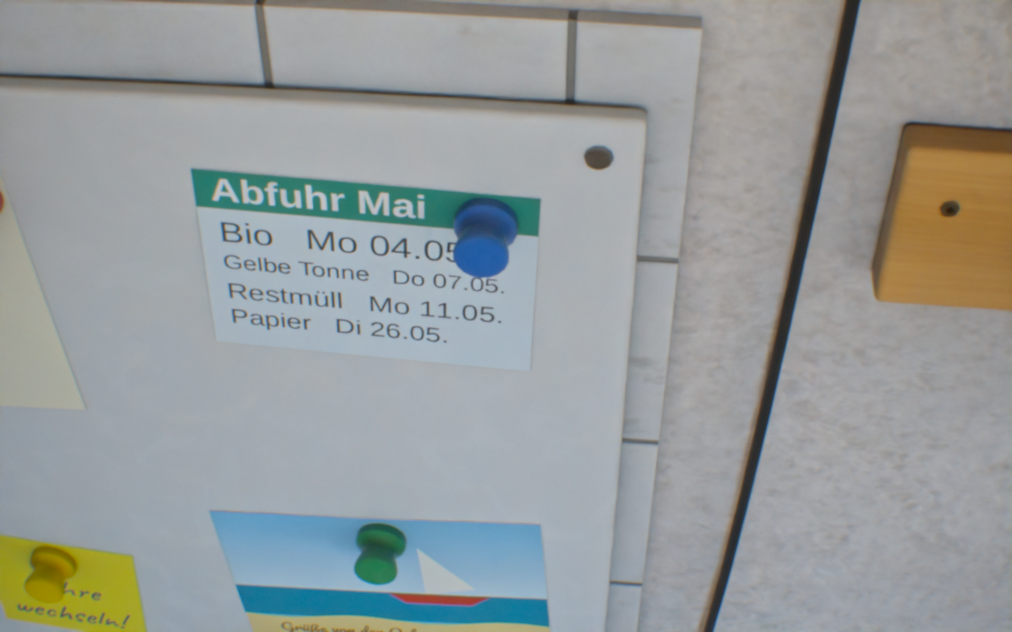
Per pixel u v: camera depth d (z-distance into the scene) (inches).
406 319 21.23
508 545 24.83
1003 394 22.19
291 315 21.41
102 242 20.77
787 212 20.10
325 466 23.84
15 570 27.03
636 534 24.97
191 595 26.97
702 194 20.03
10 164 19.88
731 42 18.26
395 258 20.41
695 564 25.94
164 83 19.17
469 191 19.46
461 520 24.50
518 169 19.12
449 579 25.71
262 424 23.25
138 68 19.03
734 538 24.51
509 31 18.11
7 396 23.39
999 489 23.77
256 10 18.31
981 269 19.64
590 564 25.03
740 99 18.86
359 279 20.76
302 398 22.71
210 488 24.58
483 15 18.04
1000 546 24.83
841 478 23.93
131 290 21.40
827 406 22.75
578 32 18.04
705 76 18.66
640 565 25.58
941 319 21.22
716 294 21.31
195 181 19.76
